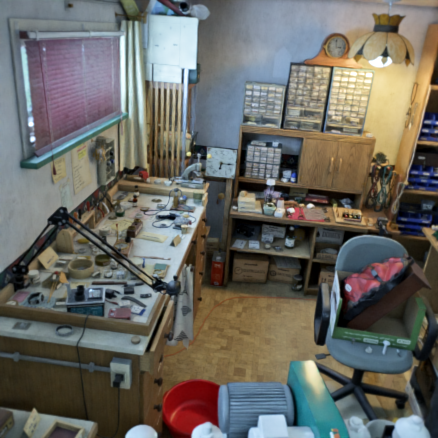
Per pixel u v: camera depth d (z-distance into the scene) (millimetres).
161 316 1942
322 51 3257
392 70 3477
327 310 2289
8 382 1762
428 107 3515
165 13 2884
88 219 2444
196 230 2703
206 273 3880
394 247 2498
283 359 2935
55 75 1962
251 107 3461
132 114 2979
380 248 2512
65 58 2028
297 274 3723
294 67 3294
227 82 3659
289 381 1396
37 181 1993
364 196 3903
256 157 3600
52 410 1796
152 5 2874
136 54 2843
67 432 1287
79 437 1261
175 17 2853
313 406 1188
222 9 3448
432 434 2070
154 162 3269
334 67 3262
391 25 2829
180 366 2805
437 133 3430
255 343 3064
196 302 3106
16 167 1811
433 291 3489
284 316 3379
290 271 3768
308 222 3380
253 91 3499
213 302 3481
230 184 3532
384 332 2480
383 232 3383
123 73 2838
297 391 1304
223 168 3447
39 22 1842
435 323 2242
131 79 2880
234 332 3158
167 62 2968
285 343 3087
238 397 1290
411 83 3498
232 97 3702
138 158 3176
